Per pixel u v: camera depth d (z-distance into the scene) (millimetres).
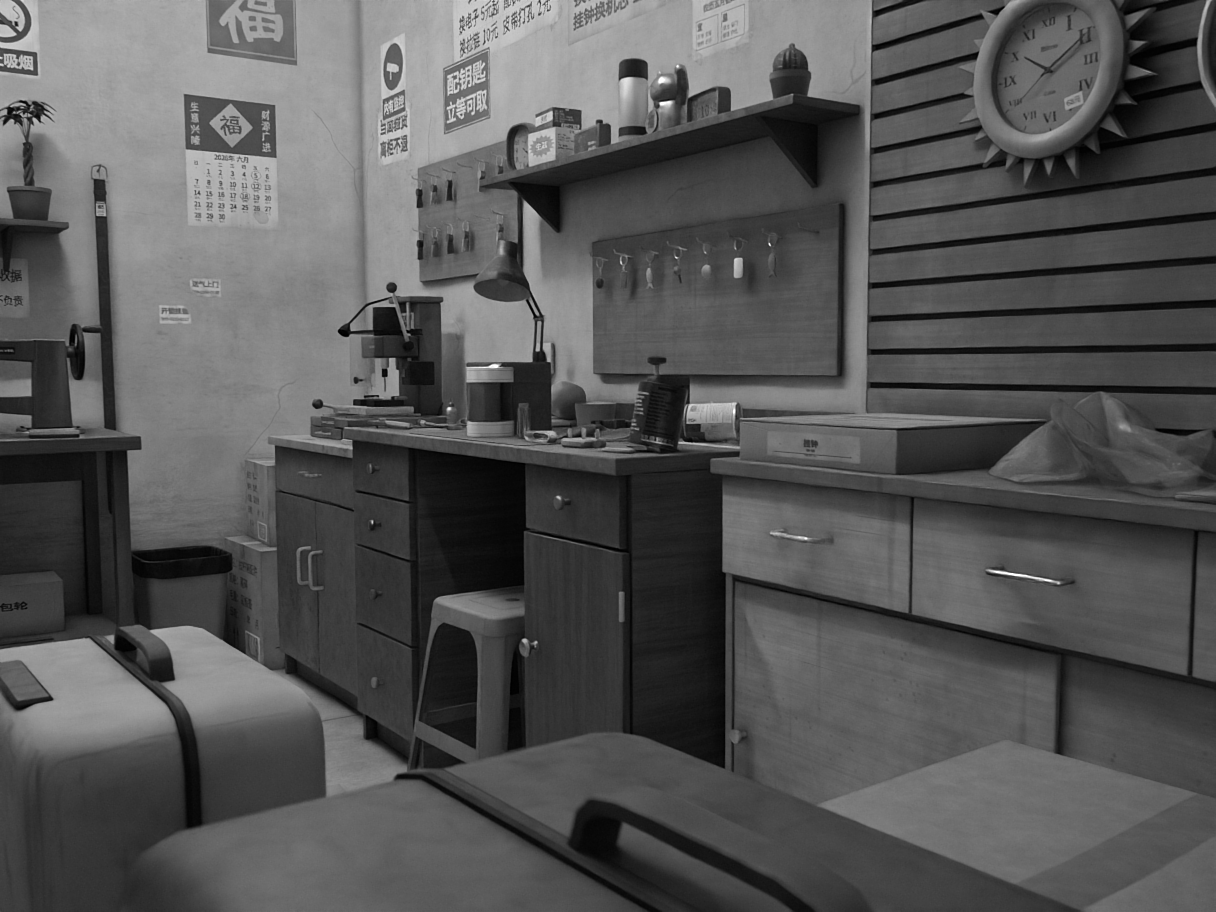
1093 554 1383
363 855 488
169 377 3852
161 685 1107
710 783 570
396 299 3413
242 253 3958
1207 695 1311
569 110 2885
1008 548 1482
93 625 3541
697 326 2631
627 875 461
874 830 523
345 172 4140
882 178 2105
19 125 3473
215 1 3851
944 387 2025
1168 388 1692
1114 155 1733
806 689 1829
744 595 1940
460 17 3513
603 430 2569
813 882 392
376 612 2869
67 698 1075
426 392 3526
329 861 482
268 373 4035
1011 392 1903
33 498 3649
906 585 1624
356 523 2946
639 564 1997
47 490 3670
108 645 1266
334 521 3208
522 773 585
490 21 3365
